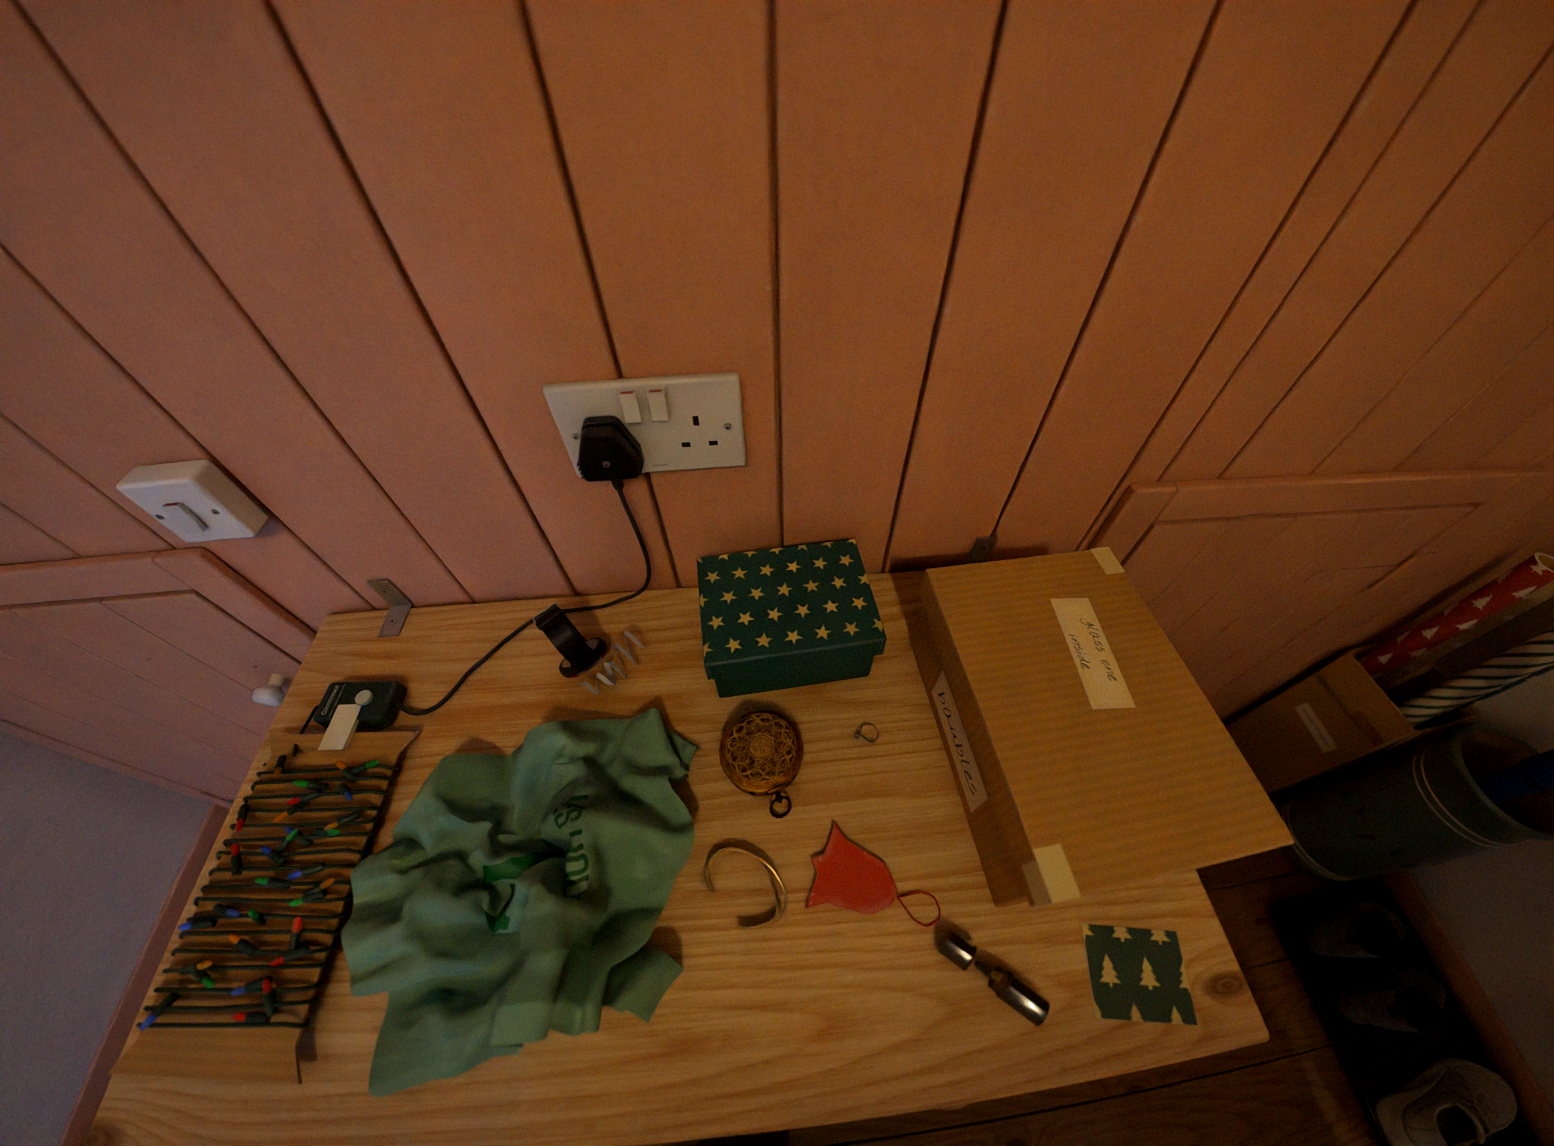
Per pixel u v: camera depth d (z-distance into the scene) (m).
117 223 0.264
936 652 0.470
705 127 0.270
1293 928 0.991
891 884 0.403
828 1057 0.340
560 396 0.382
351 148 0.257
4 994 0.689
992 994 0.362
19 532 0.429
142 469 0.386
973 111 0.274
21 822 0.745
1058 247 0.338
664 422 0.410
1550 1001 0.763
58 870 0.787
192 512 0.402
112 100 0.223
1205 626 0.789
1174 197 0.316
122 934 0.869
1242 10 0.242
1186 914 0.391
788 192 0.300
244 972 0.345
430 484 0.445
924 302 0.362
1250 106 0.277
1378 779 0.901
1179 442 0.490
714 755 0.473
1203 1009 0.352
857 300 0.357
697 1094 0.327
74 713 0.681
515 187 0.283
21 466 0.376
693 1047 0.343
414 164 0.267
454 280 0.318
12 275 0.273
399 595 0.558
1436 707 0.820
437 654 0.535
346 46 0.225
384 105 0.245
